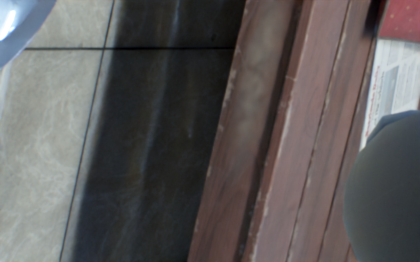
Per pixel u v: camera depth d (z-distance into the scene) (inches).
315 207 62.07
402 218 4.29
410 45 67.43
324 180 62.11
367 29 61.44
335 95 60.19
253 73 56.98
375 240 4.38
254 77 56.97
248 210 57.46
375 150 4.48
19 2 9.80
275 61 56.40
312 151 60.04
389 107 67.28
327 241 64.96
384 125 4.83
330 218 64.47
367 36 61.70
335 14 57.38
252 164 57.24
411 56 68.08
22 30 10.10
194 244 58.98
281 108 56.01
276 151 56.24
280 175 57.05
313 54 56.45
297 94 56.14
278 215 58.18
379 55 63.68
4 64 10.02
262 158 56.97
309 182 60.42
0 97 14.72
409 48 67.42
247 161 57.36
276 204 57.60
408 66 68.11
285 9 56.02
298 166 58.63
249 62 57.06
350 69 60.95
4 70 14.65
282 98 55.96
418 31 62.92
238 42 57.29
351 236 4.54
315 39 56.17
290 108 55.92
